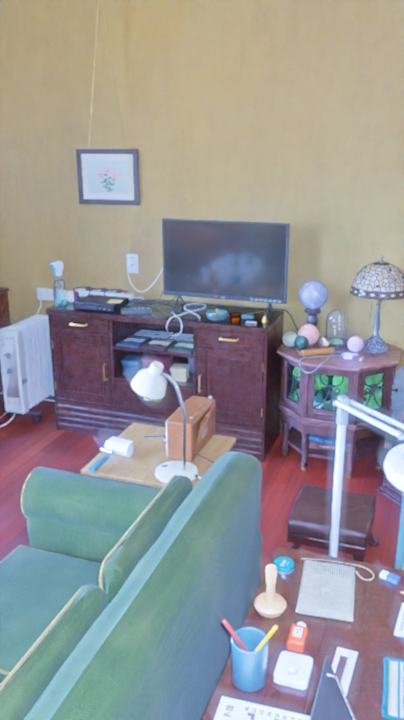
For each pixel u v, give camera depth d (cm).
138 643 129.7
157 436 270.8
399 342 376.9
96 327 390.0
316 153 361.3
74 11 382.2
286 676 133.4
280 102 359.6
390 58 335.8
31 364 429.2
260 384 366.0
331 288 380.6
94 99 393.9
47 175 419.0
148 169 395.7
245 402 372.9
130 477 239.1
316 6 339.9
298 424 364.0
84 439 409.4
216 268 380.1
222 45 360.8
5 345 411.5
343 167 358.8
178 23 365.0
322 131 356.9
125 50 379.1
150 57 375.6
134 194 401.0
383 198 356.8
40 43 394.7
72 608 140.4
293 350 365.9
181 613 144.7
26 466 376.5
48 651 130.6
